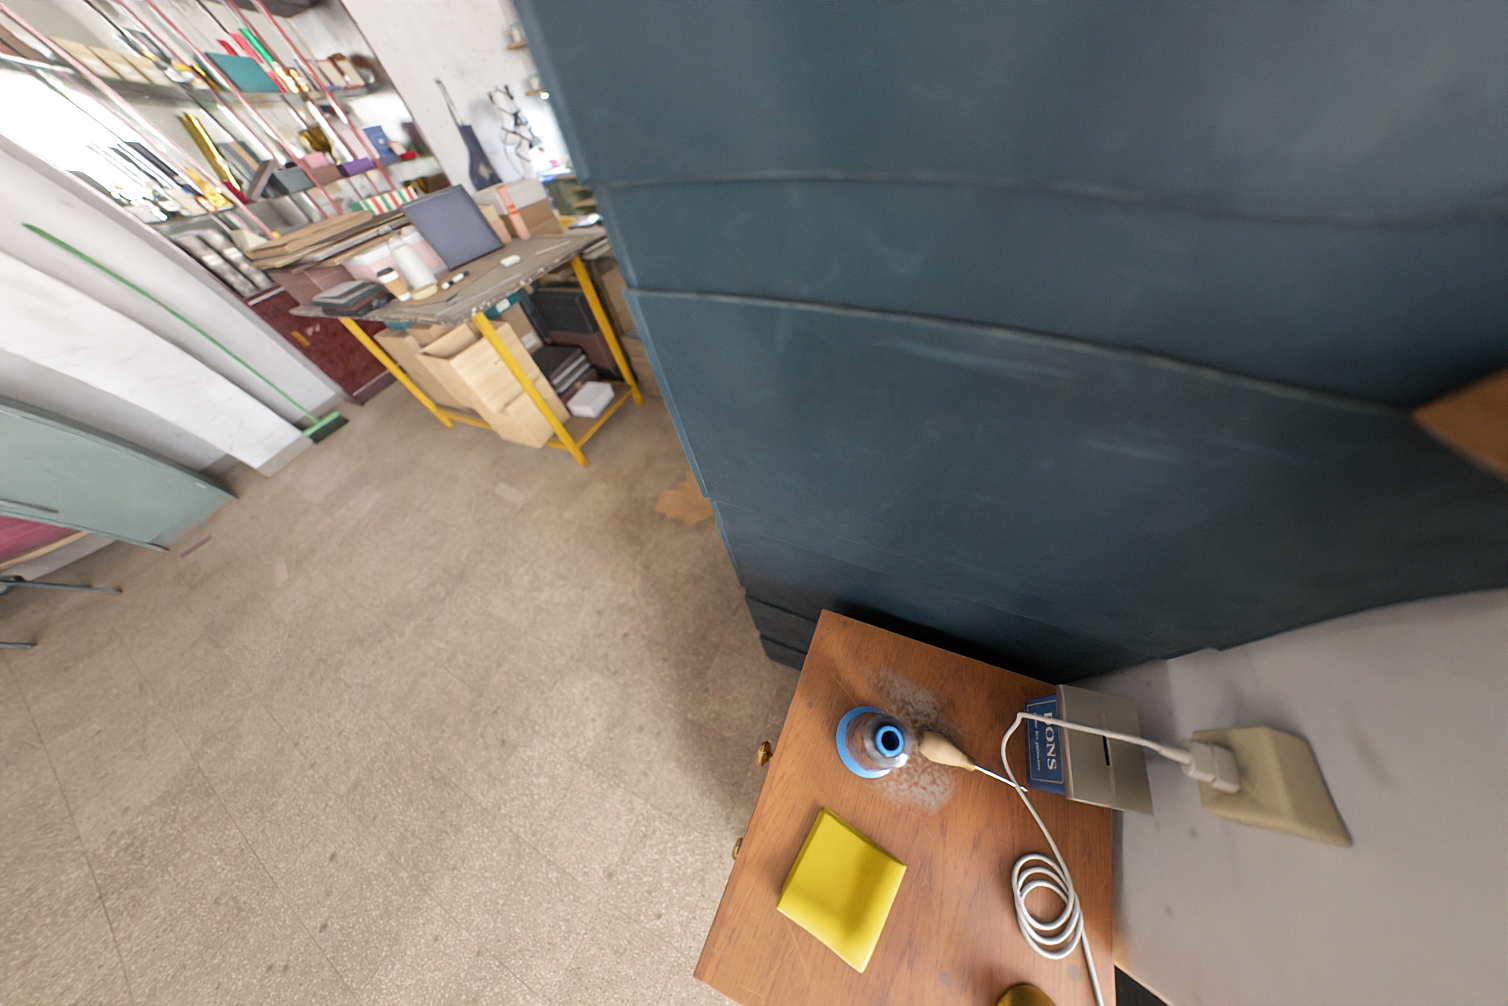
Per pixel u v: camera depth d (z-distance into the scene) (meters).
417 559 1.507
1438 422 0.098
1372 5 0.066
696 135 0.136
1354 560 0.156
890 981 0.272
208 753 1.051
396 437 2.103
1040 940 0.273
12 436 1.318
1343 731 0.186
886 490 0.274
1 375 1.497
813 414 0.241
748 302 0.192
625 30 0.114
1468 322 0.092
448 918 0.793
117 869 0.881
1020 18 0.082
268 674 1.219
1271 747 0.200
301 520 1.736
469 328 1.423
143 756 1.058
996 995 0.258
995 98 0.097
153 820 0.943
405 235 1.218
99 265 1.454
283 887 0.831
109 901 0.843
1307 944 0.175
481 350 1.288
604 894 0.823
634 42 0.116
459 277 1.179
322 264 1.121
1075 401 0.164
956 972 0.271
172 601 1.474
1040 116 0.096
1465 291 0.088
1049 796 0.341
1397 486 0.125
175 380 1.589
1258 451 0.141
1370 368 0.106
